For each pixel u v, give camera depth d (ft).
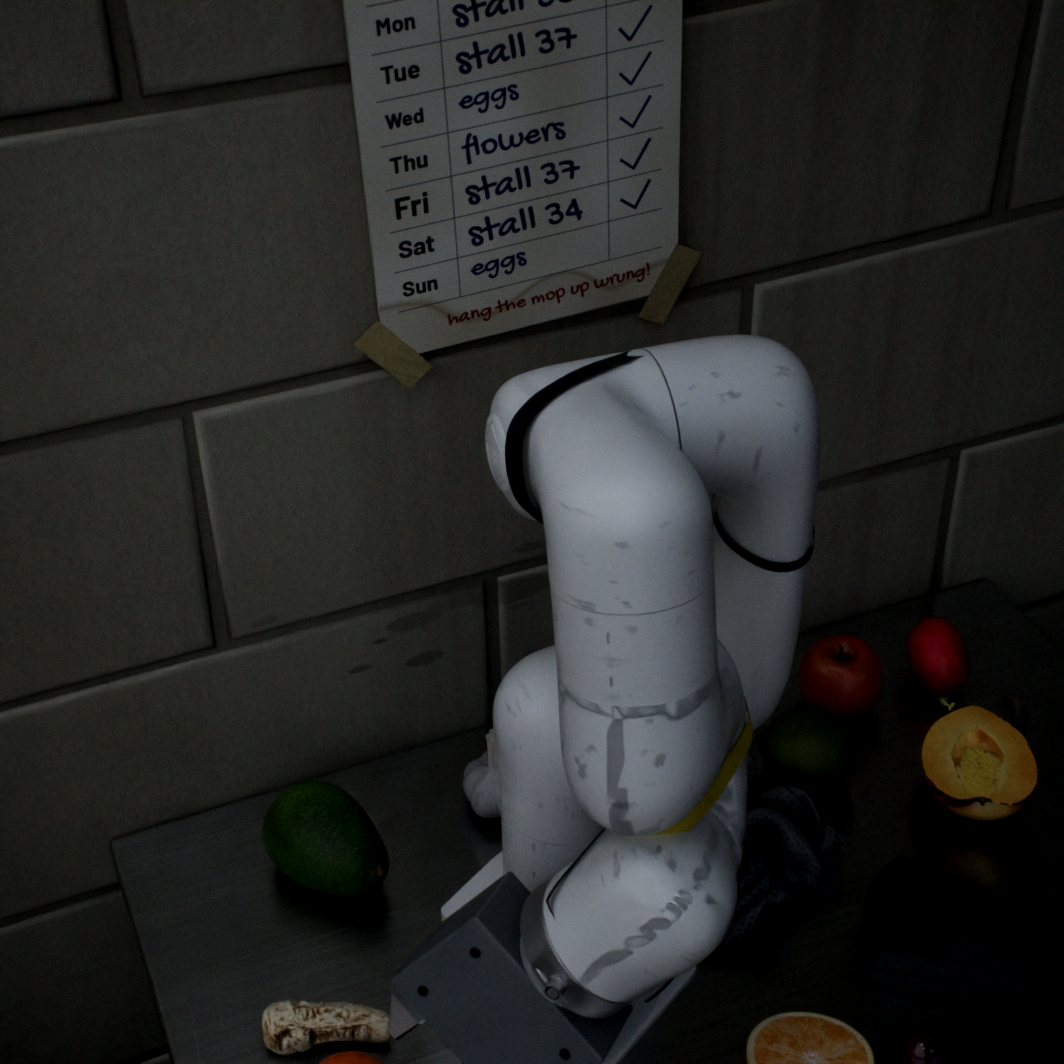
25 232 3.332
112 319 3.498
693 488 2.665
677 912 2.927
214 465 3.784
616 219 3.791
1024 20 3.952
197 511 3.853
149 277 3.477
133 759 4.168
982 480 4.760
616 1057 3.728
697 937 2.944
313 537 3.996
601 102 3.615
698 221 3.913
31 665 3.902
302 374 3.739
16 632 3.838
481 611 4.329
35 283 3.396
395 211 3.573
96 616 3.894
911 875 3.911
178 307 3.538
